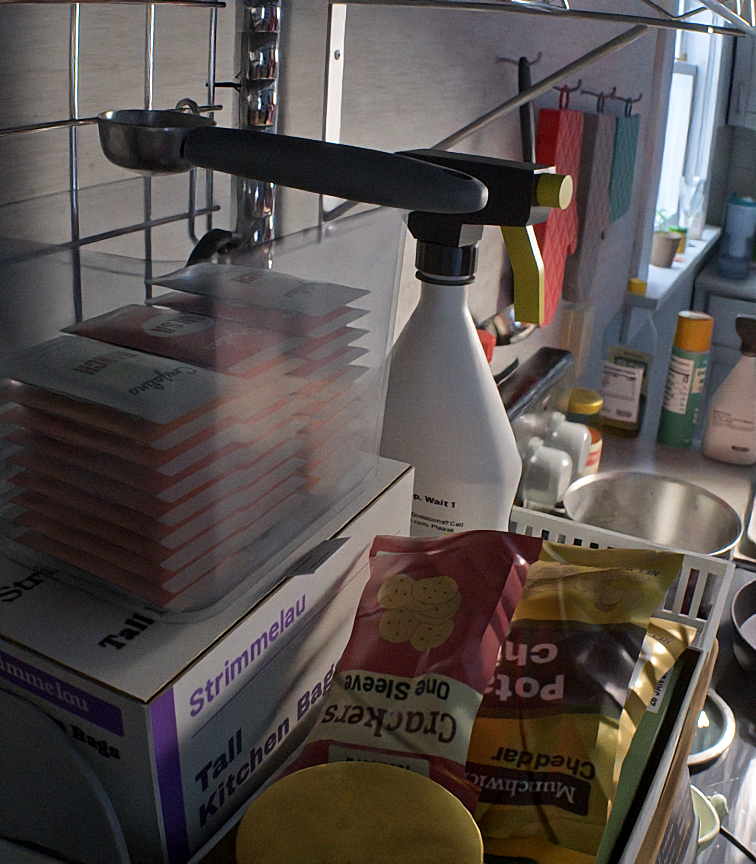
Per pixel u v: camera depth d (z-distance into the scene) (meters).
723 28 0.560
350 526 0.384
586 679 0.344
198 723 0.301
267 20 0.473
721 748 0.910
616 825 0.327
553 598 0.383
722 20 2.489
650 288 1.989
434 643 0.339
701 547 1.182
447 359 0.492
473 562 0.365
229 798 0.333
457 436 0.493
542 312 0.473
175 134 0.366
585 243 1.354
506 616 0.349
